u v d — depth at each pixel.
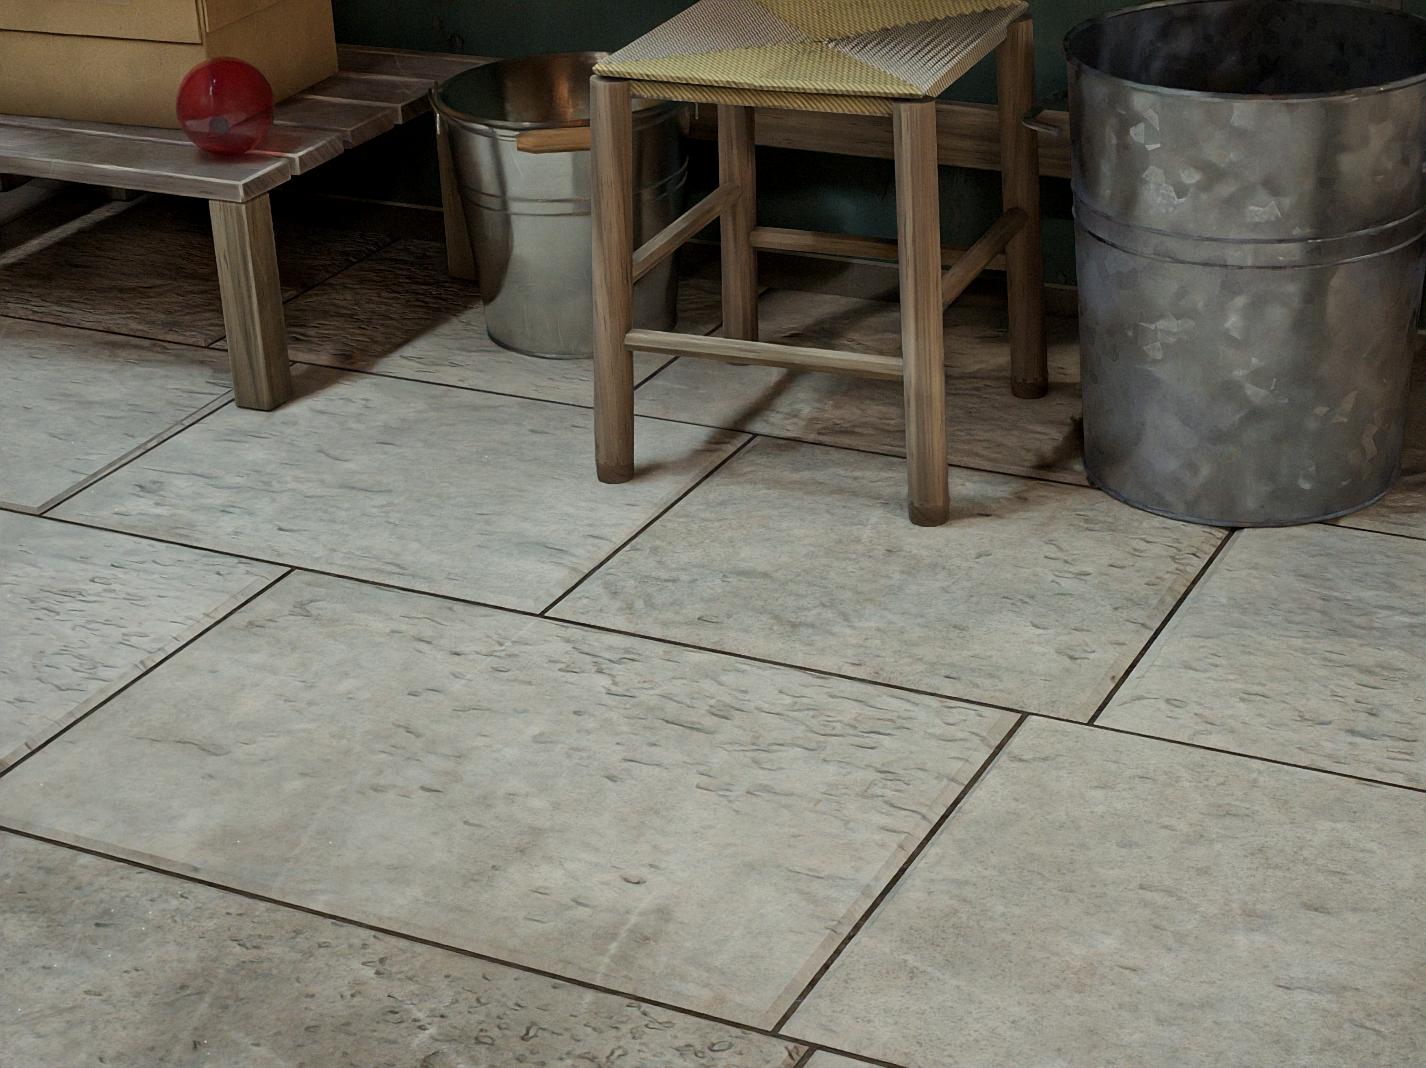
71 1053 1.518
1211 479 2.075
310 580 2.076
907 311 2.048
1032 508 2.138
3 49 2.510
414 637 1.978
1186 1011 1.508
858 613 1.982
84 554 2.138
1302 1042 1.477
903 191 2.010
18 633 2.013
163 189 2.348
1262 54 2.198
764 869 1.665
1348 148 1.941
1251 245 1.974
